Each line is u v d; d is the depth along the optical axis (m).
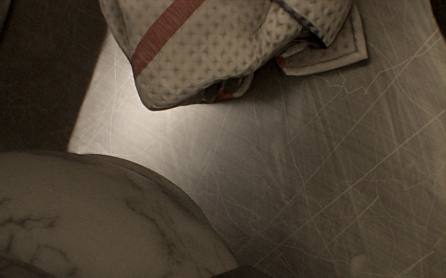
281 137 0.387
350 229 0.375
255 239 0.399
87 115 0.441
